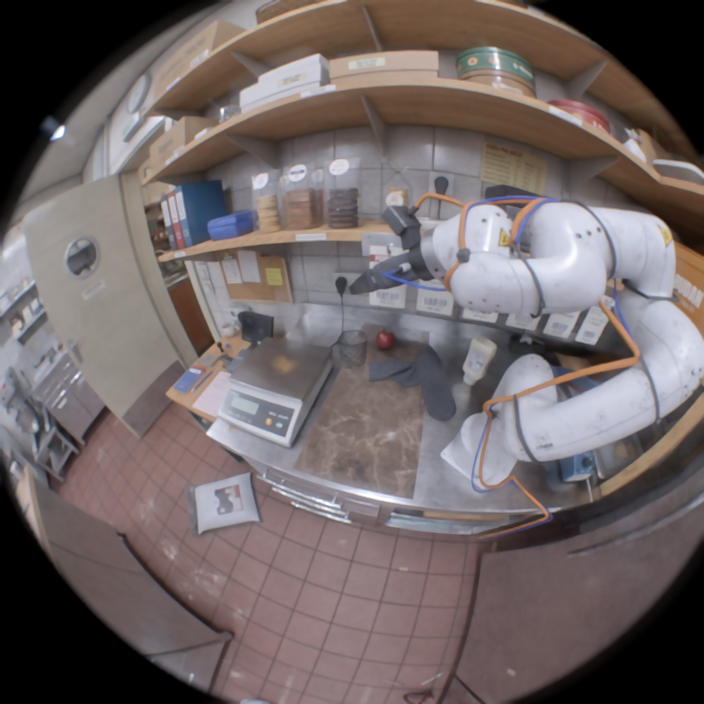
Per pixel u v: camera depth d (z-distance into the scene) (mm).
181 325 1602
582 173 275
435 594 615
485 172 440
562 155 296
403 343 752
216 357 878
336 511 518
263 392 492
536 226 160
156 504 798
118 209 647
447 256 221
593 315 344
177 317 1541
